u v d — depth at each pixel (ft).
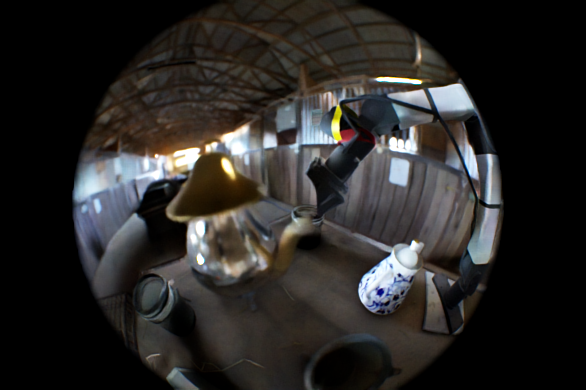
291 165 7.521
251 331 0.435
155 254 3.268
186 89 10.028
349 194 5.317
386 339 0.251
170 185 4.445
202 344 0.263
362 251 1.030
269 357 0.291
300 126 6.070
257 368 0.215
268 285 0.766
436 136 5.018
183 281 0.648
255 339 0.390
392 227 3.849
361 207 4.793
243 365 0.218
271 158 8.794
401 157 2.963
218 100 10.398
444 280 0.312
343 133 0.668
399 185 3.323
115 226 2.946
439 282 0.338
